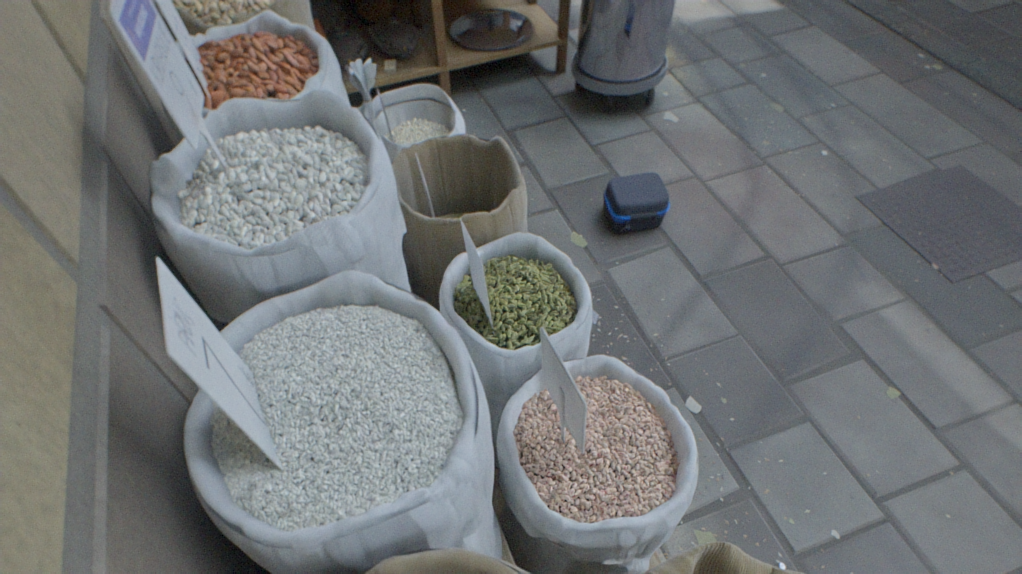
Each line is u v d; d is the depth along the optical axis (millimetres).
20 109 426
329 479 439
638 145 1986
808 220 1749
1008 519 1222
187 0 915
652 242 1726
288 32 832
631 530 660
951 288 1579
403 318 540
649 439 740
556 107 2134
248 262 539
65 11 588
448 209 1229
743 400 1410
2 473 286
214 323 777
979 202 1756
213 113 651
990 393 1392
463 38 2143
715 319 1551
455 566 367
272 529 417
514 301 877
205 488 421
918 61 2206
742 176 1875
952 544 1198
